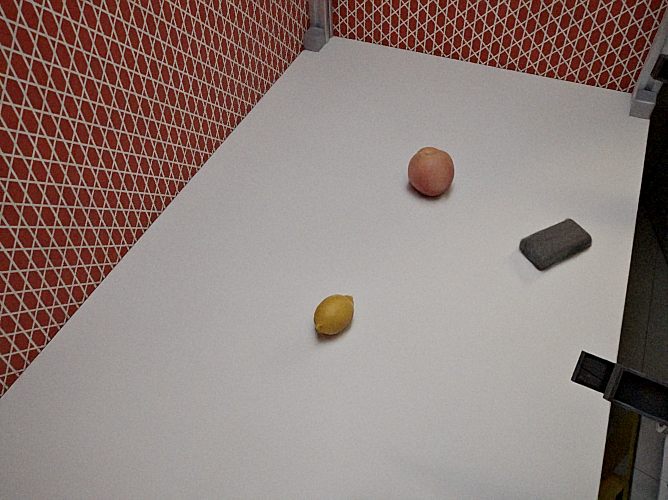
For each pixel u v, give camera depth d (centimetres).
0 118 64.6
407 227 94.0
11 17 62.4
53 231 76.6
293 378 76.8
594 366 45.2
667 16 100.3
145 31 82.0
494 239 91.8
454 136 108.9
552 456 69.0
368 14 127.1
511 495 66.2
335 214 96.4
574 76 118.4
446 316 82.5
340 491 67.1
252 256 90.9
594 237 91.4
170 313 84.3
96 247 85.3
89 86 75.3
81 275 84.0
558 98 115.8
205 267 89.8
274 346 80.1
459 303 83.9
